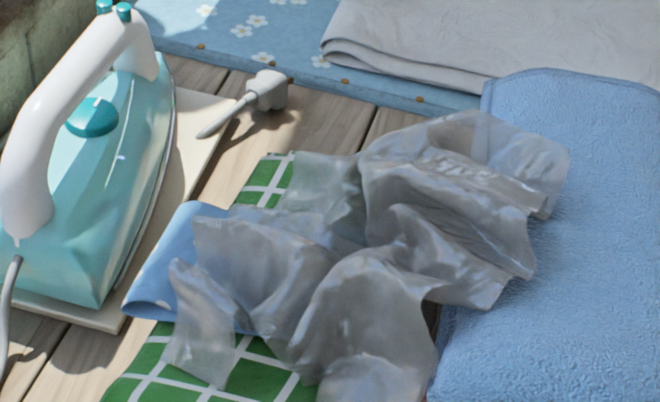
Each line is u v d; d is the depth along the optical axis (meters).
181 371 0.653
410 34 1.012
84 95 0.723
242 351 0.672
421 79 0.974
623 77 0.985
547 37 1.026
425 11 1.044
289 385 0.646
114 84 0.814
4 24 0.866
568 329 0.563
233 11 1.047
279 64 0.987
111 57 0.753
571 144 0.729
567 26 1.042
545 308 0.585
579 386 0.526
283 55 0.998
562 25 1.043
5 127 0.904
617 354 0.544
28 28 0.900
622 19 1.048
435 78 0.975
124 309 0.692
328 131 0.934
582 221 0.657
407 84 0.978
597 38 1.031
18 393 0.705
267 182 0.819
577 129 0.746
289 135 0.925
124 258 0.768
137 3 1.045
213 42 1.005
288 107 0.955
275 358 0.667
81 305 0.739
